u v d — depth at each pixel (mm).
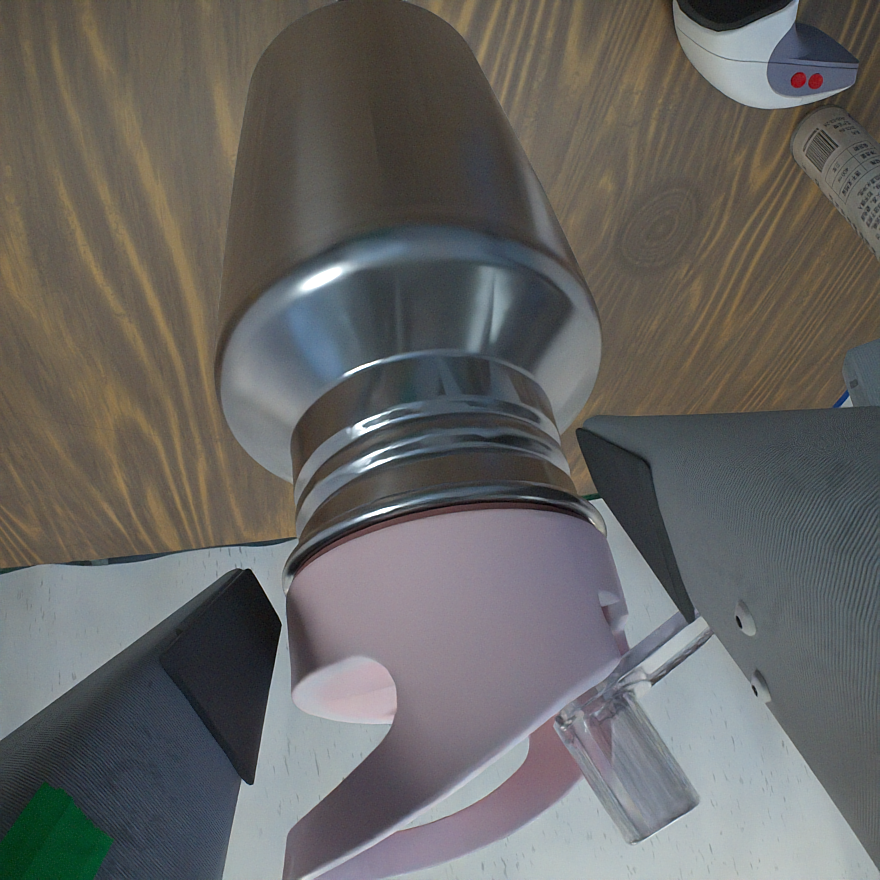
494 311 100
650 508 60
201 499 667
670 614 812
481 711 66
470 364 99
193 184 371
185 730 60
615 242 503
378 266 94
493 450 92
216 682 69
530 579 78
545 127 400
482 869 605
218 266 432
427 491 83
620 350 626
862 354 78
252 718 73
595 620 78
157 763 53
